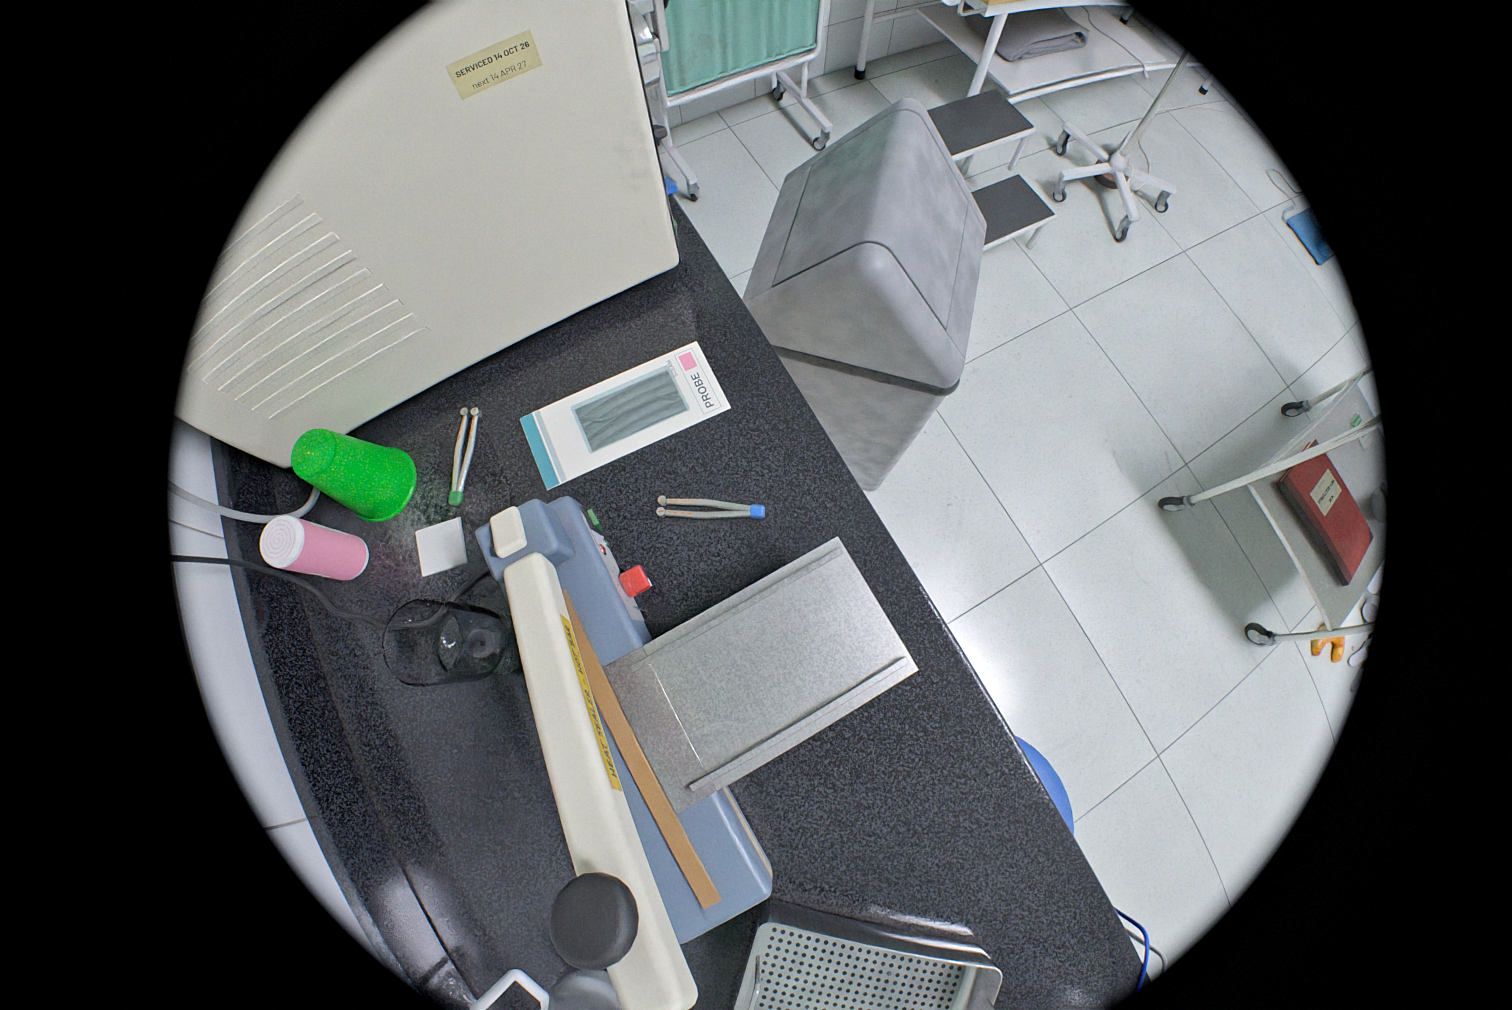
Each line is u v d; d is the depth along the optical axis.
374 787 0.456
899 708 0.489
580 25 0.308
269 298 0.345
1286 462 1.034
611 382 0.568
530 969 0.418
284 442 0.476
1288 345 1.615
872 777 0.473
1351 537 1.101
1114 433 1.503
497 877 0.440
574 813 0.280
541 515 0.417
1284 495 1.148
